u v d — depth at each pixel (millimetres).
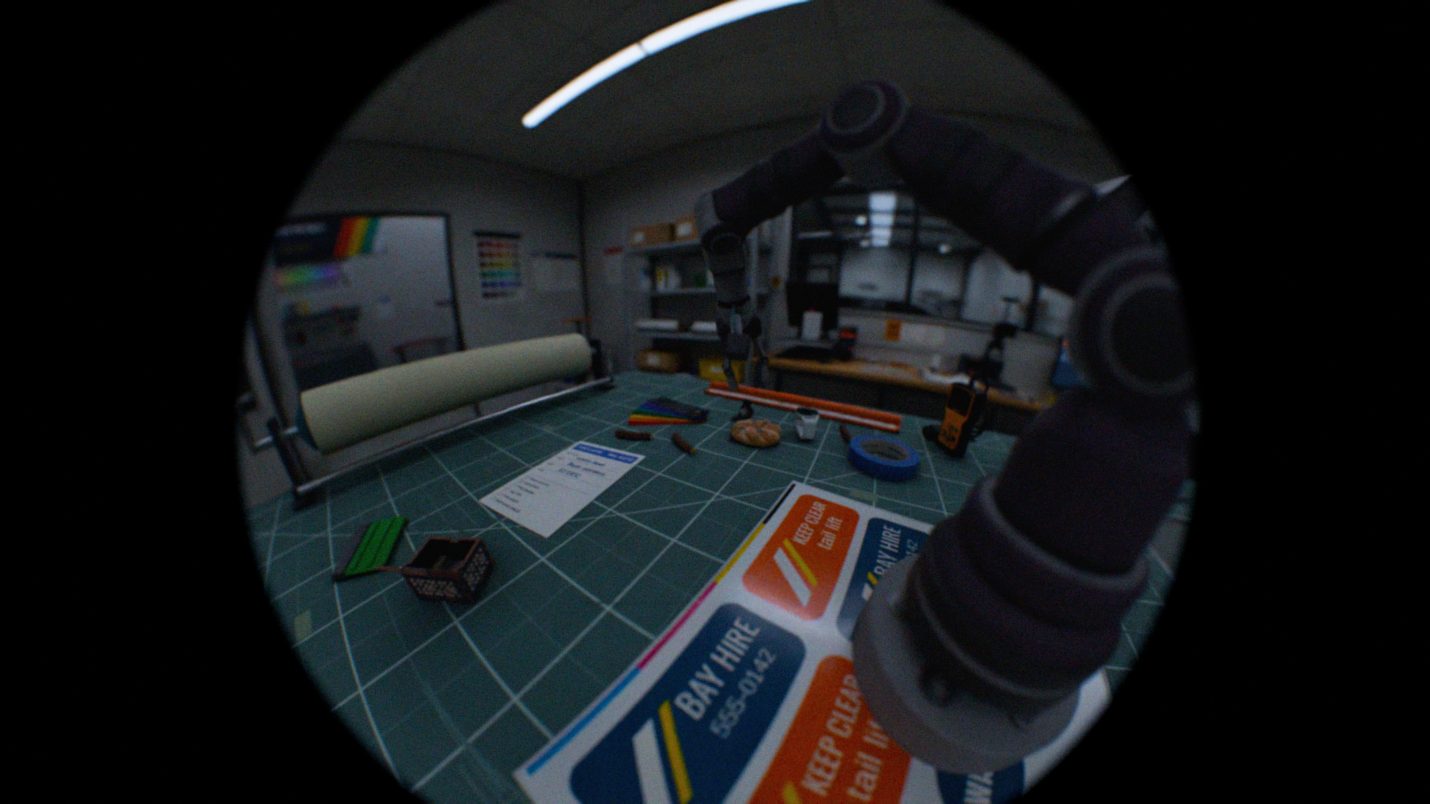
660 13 776
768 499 379
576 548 288
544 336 3020
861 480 420
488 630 189
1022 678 81
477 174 1886
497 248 2302
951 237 9544
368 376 352
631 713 150
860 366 1835
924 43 756
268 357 954
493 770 99
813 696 162
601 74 1151
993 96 933
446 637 173
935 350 1877
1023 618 90
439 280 4909
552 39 830
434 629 176
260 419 911
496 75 973
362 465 339
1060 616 77
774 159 177
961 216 112
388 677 126
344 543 227
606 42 931
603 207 2809
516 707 140
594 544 295
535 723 133
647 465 454
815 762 121
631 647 196
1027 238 88
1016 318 6555
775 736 139
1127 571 69
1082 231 67
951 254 11416
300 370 2626
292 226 2093
